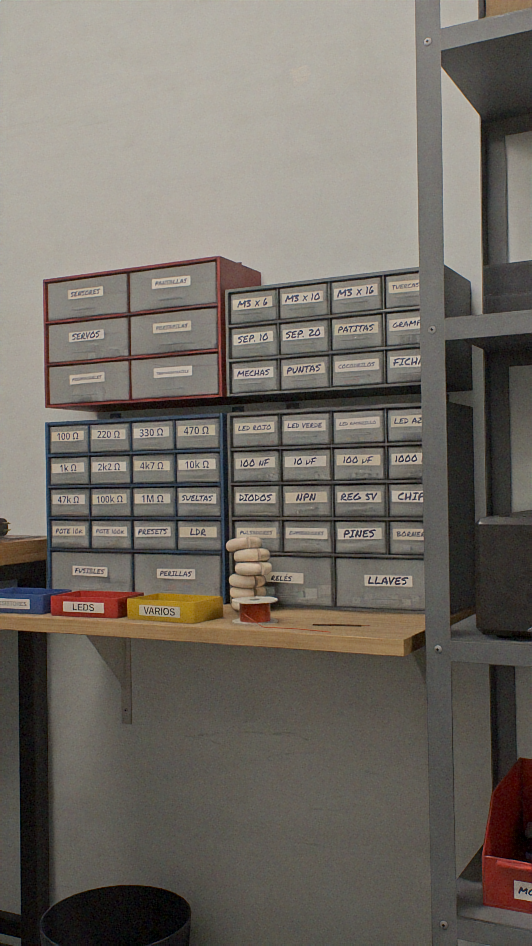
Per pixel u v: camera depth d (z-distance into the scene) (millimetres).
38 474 1953
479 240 1553
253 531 1566
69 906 1712
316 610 1501
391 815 1618
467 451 1521
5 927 1906
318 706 1678
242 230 1745
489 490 1526
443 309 1220
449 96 1575
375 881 1631
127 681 1849
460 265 1566
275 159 1715
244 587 1489
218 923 1766
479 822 1552
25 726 1878
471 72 1350
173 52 1810
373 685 1633
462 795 1565
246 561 1524
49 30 1940
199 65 1785
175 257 1808
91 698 1894
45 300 1757
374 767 1632
